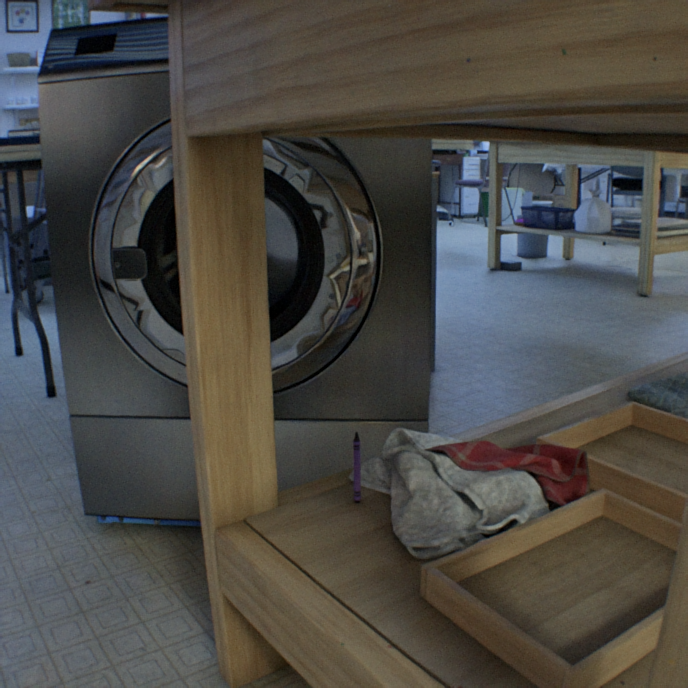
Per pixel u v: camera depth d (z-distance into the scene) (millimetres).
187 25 611
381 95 405
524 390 1961
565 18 290
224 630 805
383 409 1133
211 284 702
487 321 2805
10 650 882
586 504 732
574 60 292
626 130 896
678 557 290
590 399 1149
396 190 1038
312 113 468
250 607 717
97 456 1191
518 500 744
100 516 1249
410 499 787
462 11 340
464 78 349
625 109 369
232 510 774
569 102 313
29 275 1966
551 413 1091
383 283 1077
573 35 289
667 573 632
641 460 890
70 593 1028
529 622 576
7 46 4993
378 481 862
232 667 822
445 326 2731
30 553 1137
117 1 616
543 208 4015
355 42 416
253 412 764
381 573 672
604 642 541
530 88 315
